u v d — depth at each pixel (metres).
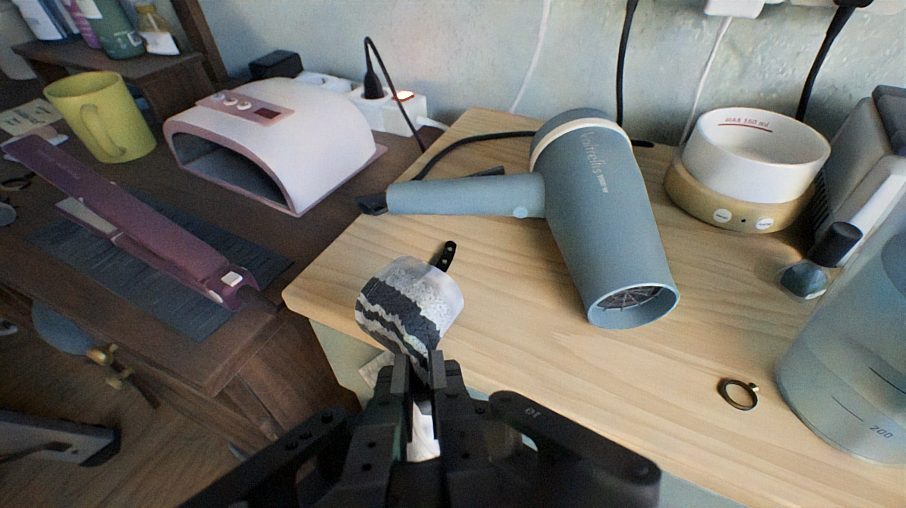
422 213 0.386
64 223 0.454
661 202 0.420
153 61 0.612
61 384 1.139
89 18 0.575
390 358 0.308
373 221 0.400
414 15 0.555
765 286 0.341
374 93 0.590
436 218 0.403
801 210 0.370
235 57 0.750
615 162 0.322
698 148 0.376
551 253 0.368
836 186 0.358
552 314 0.321
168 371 0.338
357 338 0.331
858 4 0.327
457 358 0.294
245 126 0.437
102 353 0.441
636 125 0.526
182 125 0.454
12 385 1.136
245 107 0.461
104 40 0.594
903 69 0.388
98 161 0.548
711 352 0.297
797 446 0.251
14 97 0.686
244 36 0.707
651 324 0.314
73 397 1.111
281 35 0.672
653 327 0.312
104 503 0.933
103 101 0.494
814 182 0.406
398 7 0.557
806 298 0.319
